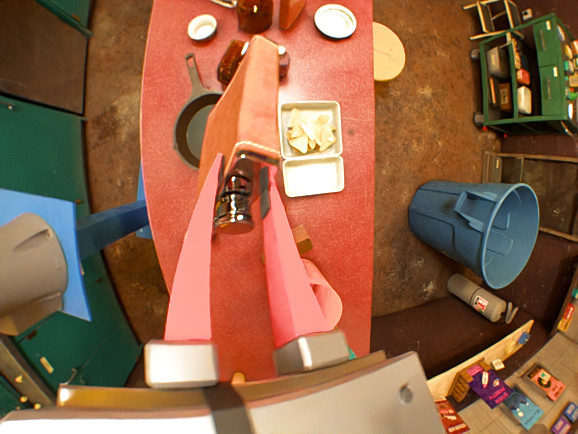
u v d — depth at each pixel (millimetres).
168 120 320
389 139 1434
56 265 229
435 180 1659
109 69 623
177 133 316
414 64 1313
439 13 1215
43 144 381
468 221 1056
